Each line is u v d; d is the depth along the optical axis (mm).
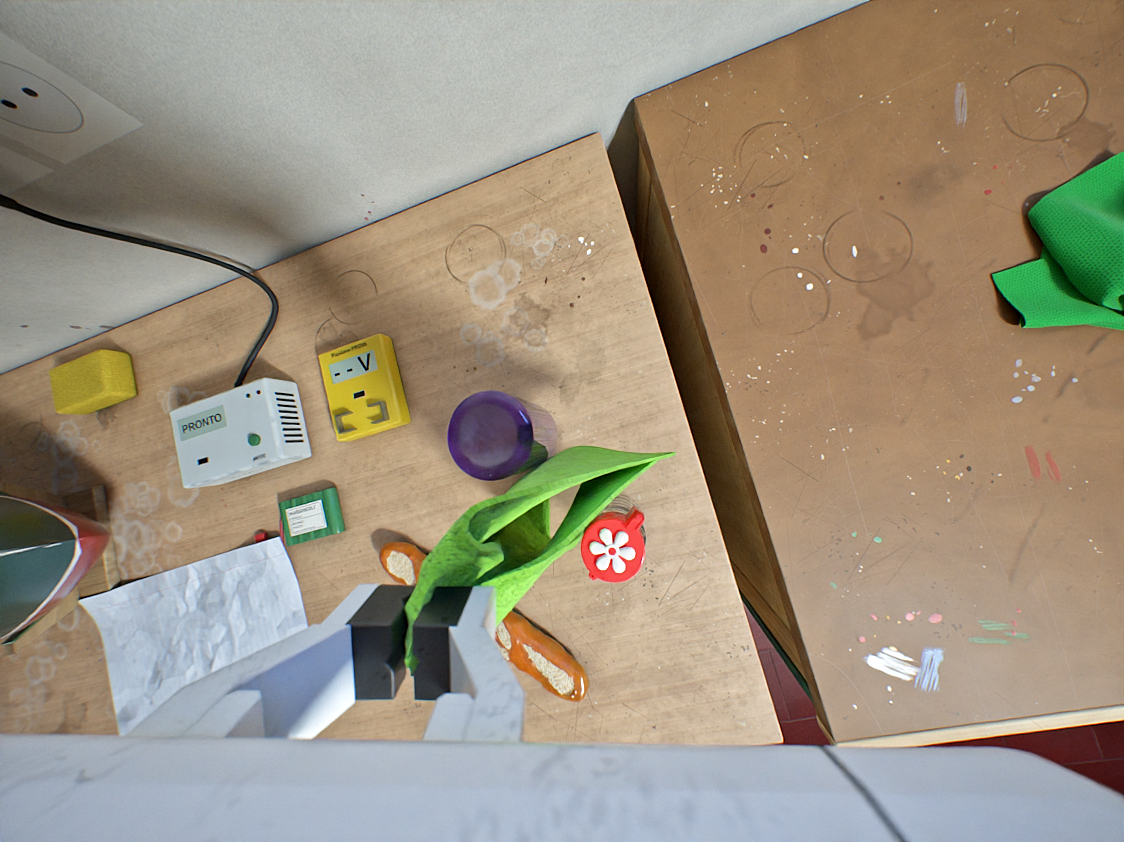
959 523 296
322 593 412
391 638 76
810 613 312
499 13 262
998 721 288
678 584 349
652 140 348
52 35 215
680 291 409
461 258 399
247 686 60
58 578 362
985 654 290
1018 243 296
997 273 296
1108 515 280
